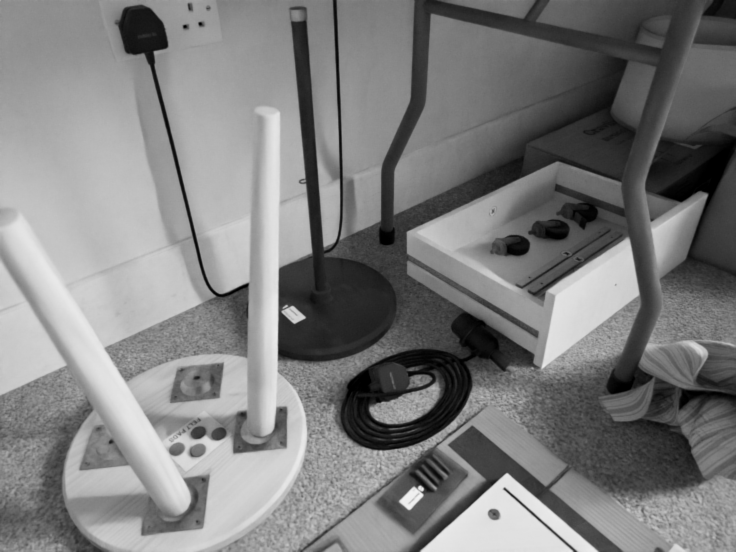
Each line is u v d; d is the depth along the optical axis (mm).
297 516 631
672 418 713
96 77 680
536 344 797
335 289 917
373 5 894
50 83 651
